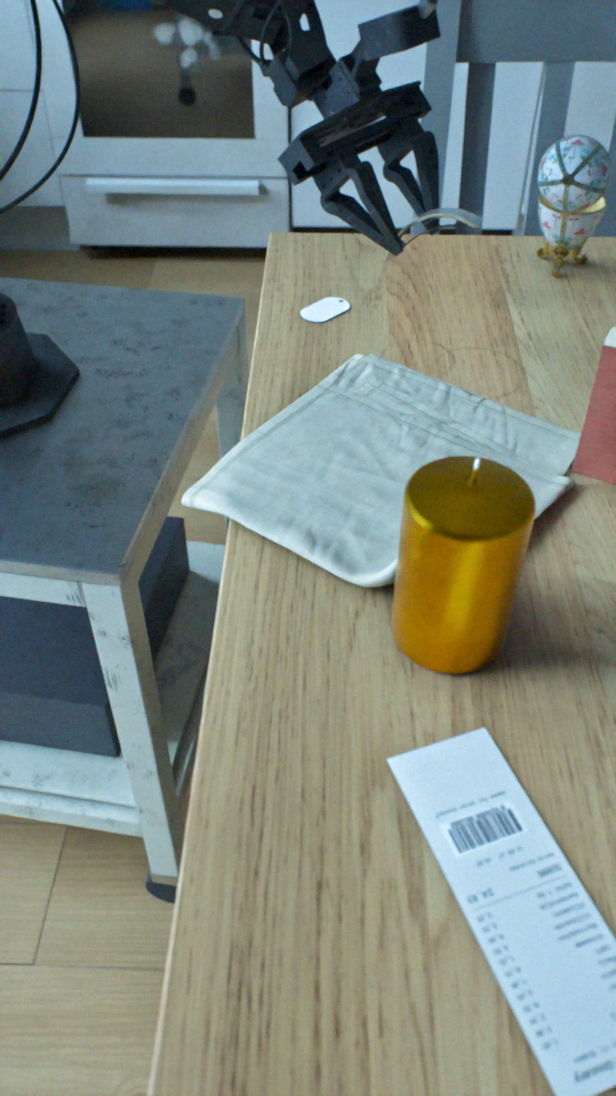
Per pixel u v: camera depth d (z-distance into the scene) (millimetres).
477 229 1170
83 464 865
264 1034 383
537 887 428
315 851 443
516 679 518
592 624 548
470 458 489
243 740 489
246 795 465
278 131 2246
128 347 1016
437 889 429
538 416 703
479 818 454
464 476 472
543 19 1019
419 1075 371
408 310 821
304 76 728
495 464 485
